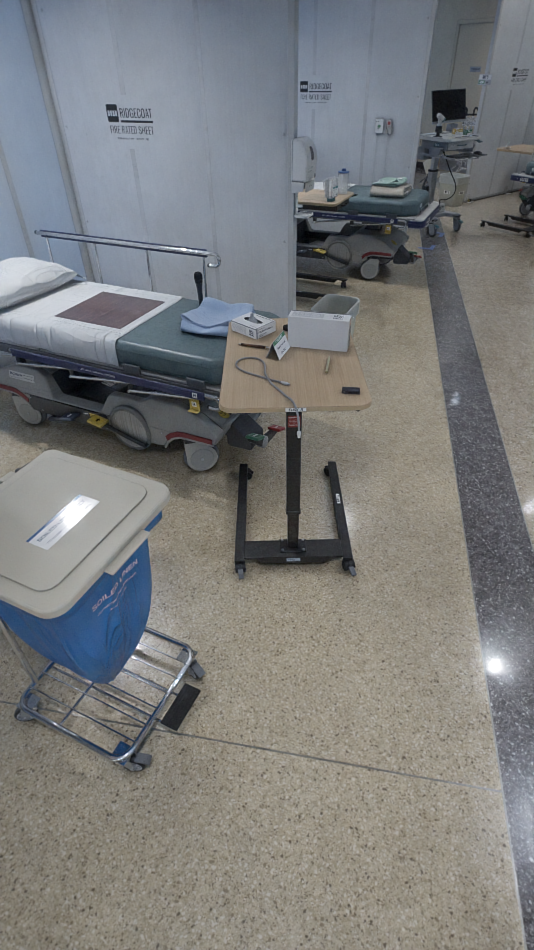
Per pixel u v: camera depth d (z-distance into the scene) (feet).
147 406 9.025
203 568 7.737
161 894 4.733
